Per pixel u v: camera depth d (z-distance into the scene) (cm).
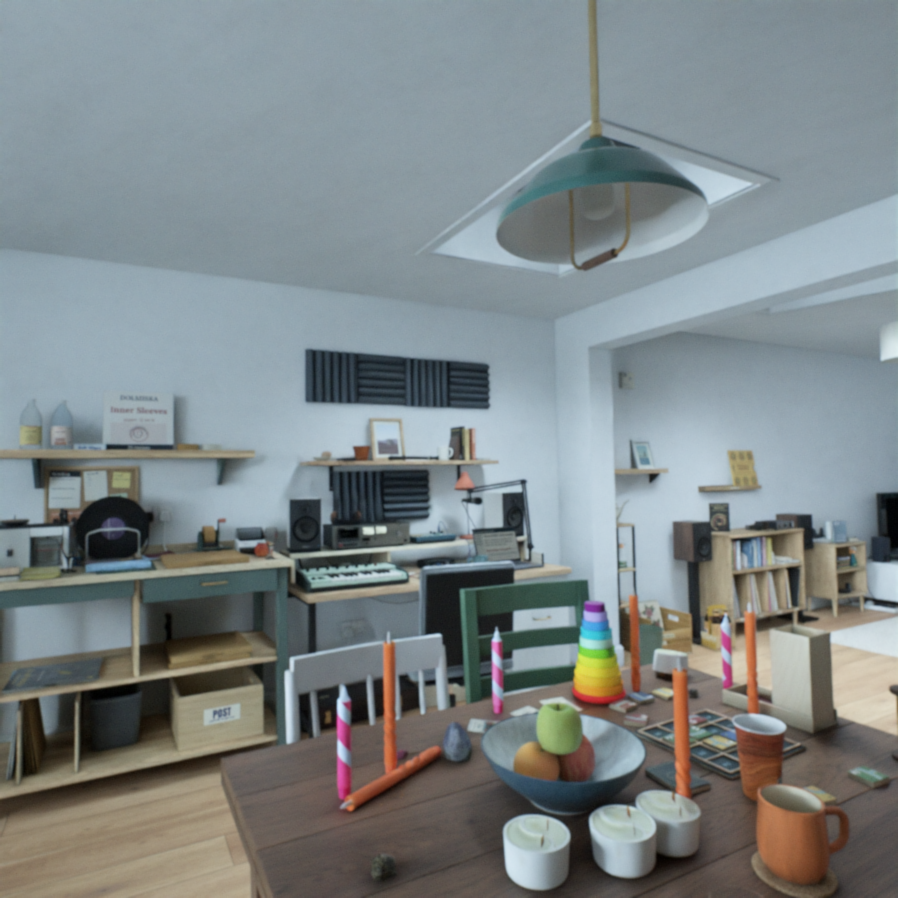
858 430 613.9
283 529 343.0
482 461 382.7
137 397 306.8
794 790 85.4
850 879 80.8
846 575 565.4
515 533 375.2
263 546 291.8
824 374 591.2
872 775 106.0
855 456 609.3
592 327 404.7
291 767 114.5
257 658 276.8
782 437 556.3
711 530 493.1
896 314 424.3
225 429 331.0
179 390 321.1
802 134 201.6
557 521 432.7
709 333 508.7
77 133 194.2
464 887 80.5
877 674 382.9
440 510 389.7
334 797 103.6
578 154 103.3
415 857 87.0
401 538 341.8
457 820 96.1
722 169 221.3
